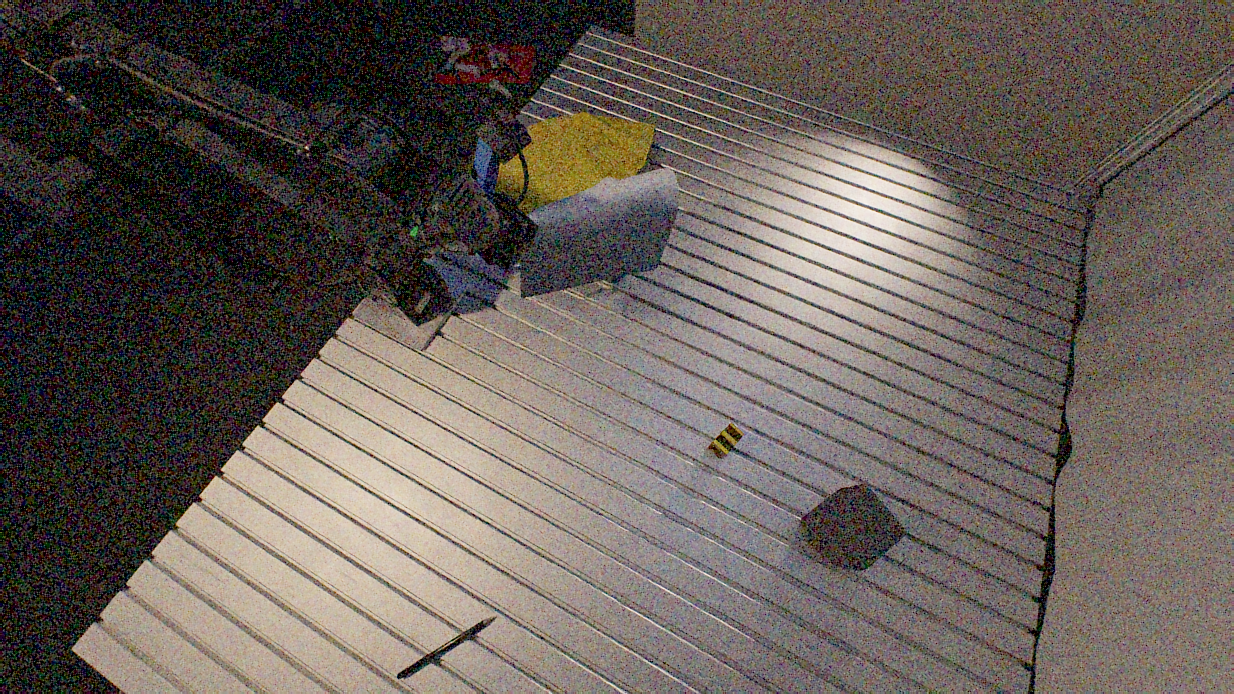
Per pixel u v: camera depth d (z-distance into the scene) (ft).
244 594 2.100
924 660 1.984
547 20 7.899
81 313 5.626
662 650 2.004
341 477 2.308
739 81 3.474
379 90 7.057
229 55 7.098
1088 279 2.741
